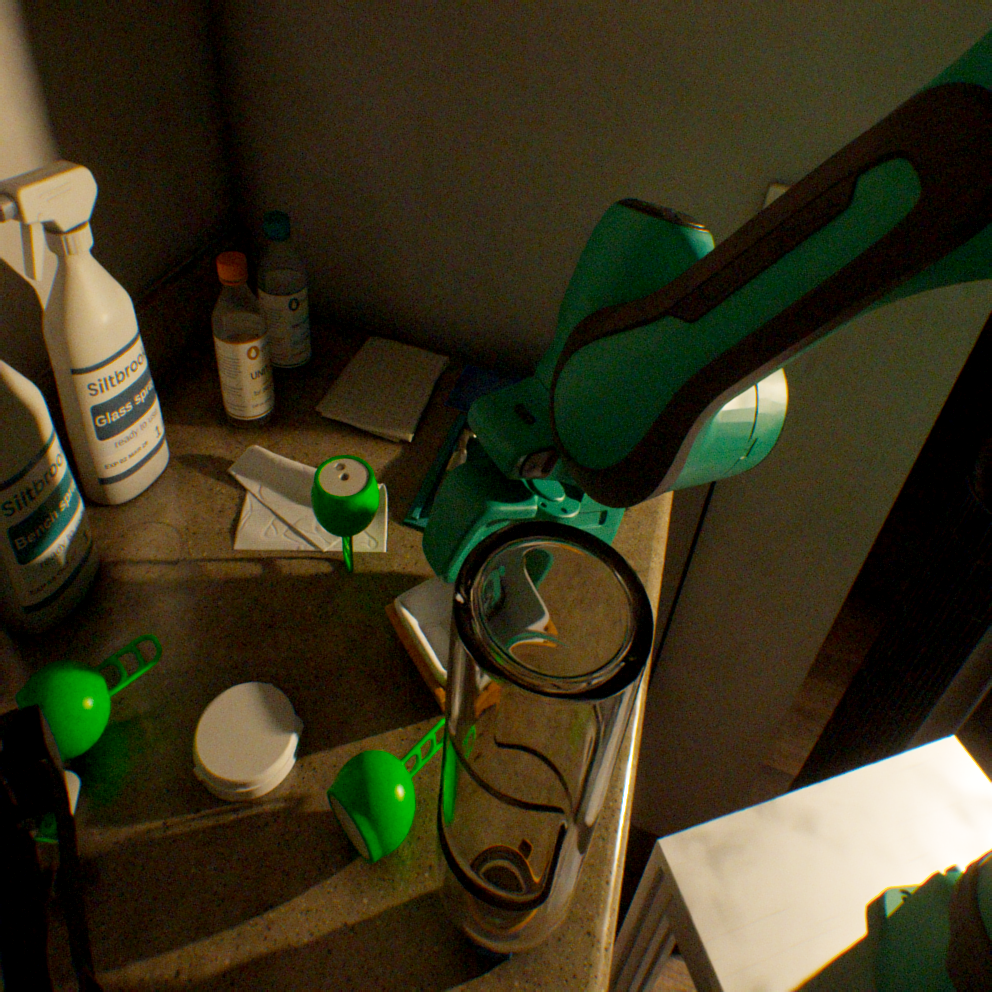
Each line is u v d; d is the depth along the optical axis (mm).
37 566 581
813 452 894
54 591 603
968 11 635
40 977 379
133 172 772
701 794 1303
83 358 636
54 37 644
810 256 337
